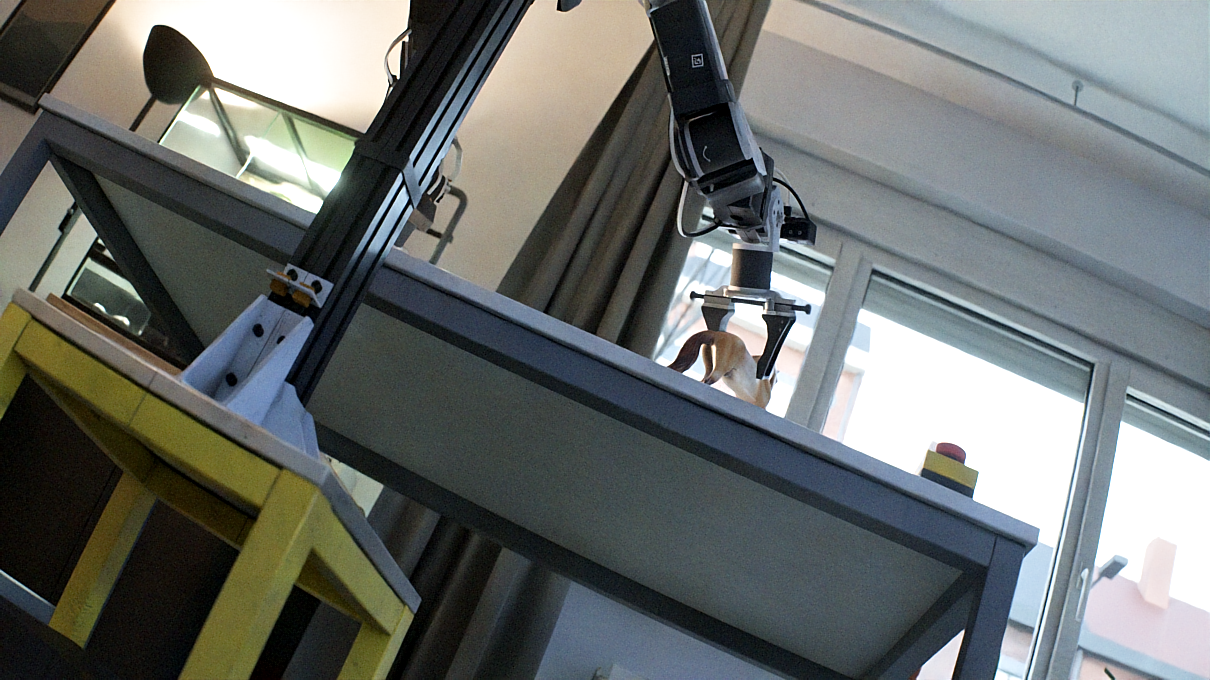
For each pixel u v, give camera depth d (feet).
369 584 2.776
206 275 5.079
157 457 3.383
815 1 9.471
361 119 10.172
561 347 3.720
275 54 10.656
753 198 4.107
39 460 6.928
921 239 9.549
